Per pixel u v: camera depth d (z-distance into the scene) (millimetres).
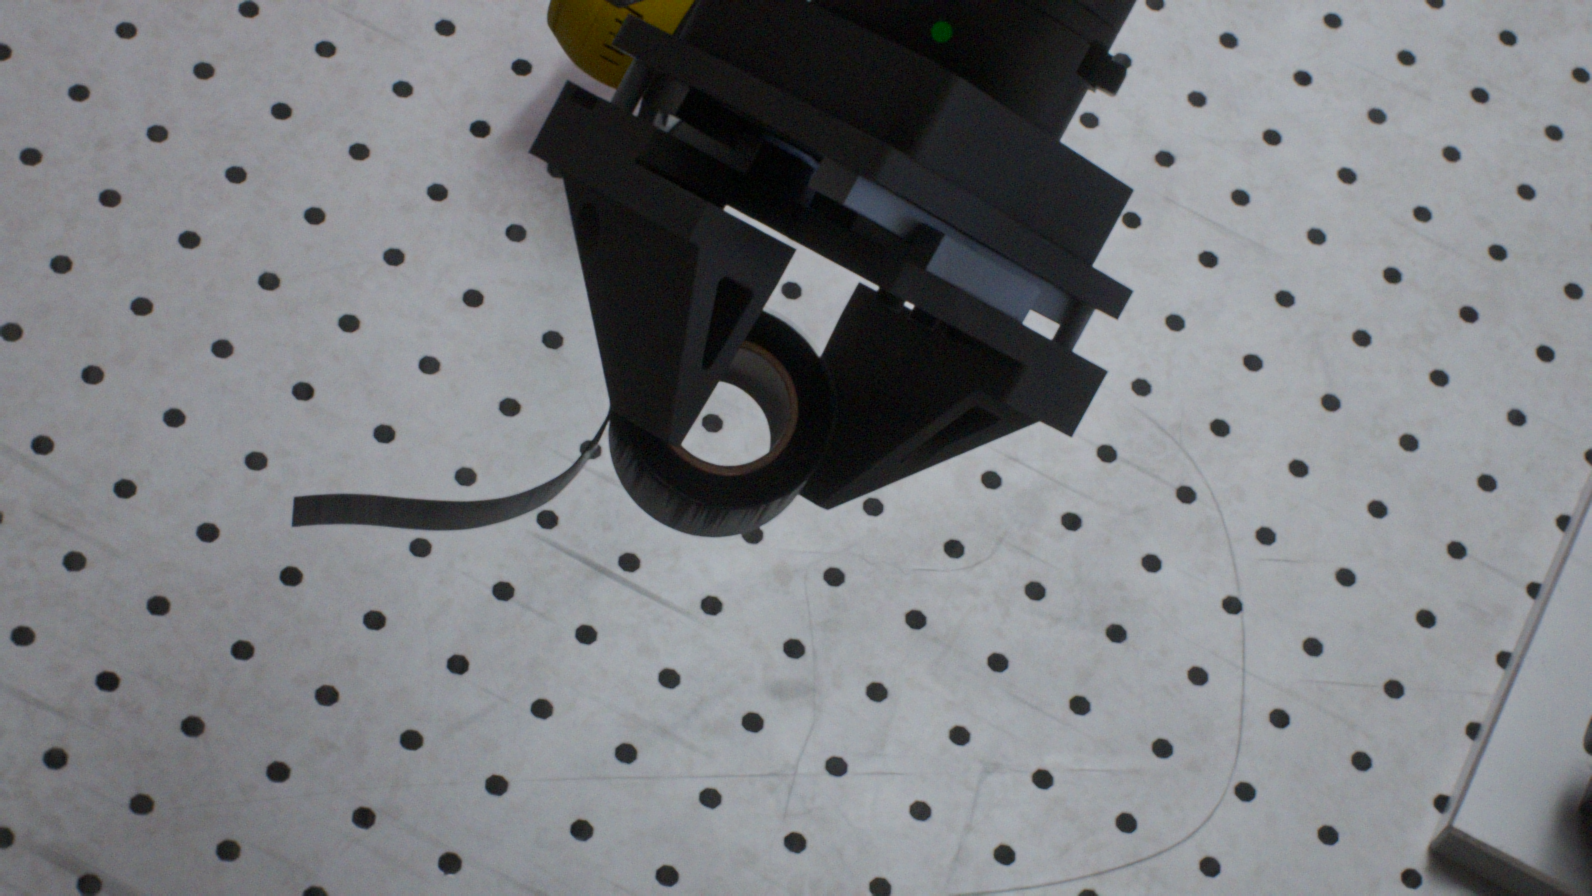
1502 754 1000
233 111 1041
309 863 940
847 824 973
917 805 983
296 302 1016
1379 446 1060
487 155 1050
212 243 1020
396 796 953
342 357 1011
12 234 1010
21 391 988
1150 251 1077
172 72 1044
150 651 959
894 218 700
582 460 734
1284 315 1075
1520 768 999
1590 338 1091
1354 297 1082
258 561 977
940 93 688
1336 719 1015
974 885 971
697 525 742
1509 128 1123
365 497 718
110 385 993
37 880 924
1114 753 997
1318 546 1040
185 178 1028
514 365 1019
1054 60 715
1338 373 1069
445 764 960
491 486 1000
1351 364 1071
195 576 972
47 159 1023
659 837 961
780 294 1046
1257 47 1119
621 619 989
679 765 972
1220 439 1051
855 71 694
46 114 1030
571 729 971
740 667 989
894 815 976
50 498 974
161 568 971
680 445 715
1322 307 1079
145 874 930
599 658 982
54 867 927
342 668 967
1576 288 1101
